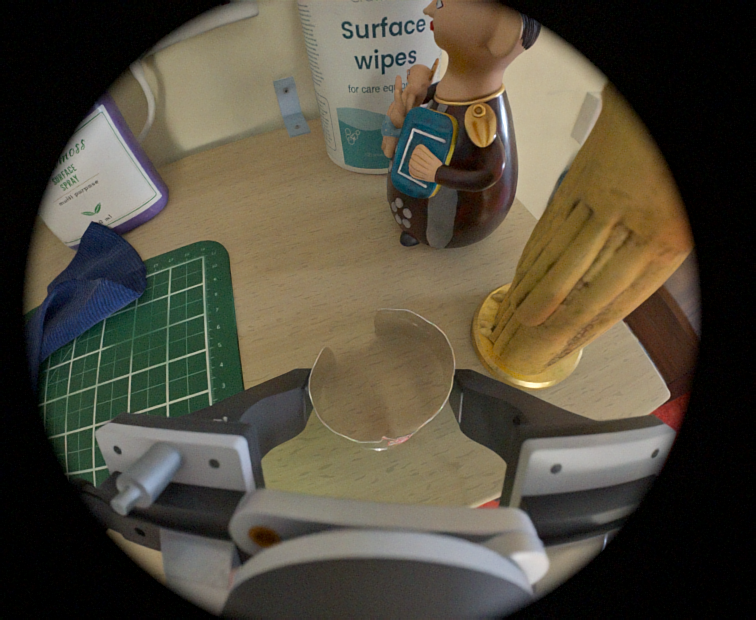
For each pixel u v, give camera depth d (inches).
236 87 10.54
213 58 9.39
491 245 7.54
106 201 7.93
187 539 2.28
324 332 6.63
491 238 7.66
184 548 2.18
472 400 4.42
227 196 9.53
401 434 5.41
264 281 7.53
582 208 2.59
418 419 5.53
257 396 4.31
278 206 9.00
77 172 6.82
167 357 6.50
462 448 5.20
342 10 5.57
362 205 8.70
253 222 8.73
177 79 9.50
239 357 6.41
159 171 10.96
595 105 14.68
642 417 2.59
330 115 8.24
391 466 5.15
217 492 2.58
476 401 4.36
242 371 6.31
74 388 6.24
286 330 6.74
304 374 5.19
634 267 2.58
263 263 7.85
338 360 6.26
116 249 8.48
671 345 17.00
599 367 5.68
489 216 6.17
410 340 6.36
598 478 2.38
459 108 4.94
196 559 2.09
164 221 9.22
